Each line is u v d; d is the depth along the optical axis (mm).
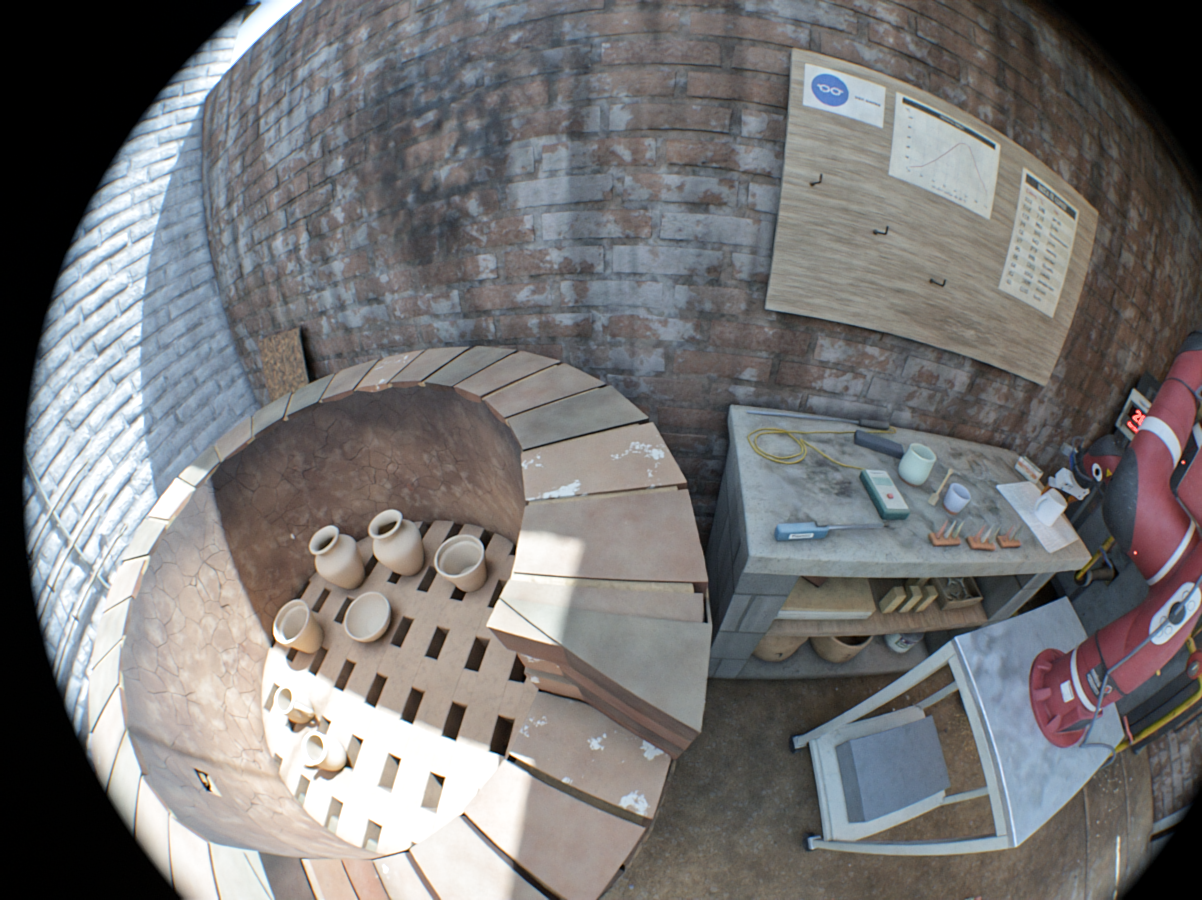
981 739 327
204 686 316
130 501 423
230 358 951
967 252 614
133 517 438
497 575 944
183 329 611
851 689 1178
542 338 975
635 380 1039
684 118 559
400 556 820
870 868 624
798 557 635
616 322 928
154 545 285
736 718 1125
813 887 615
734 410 1025
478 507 1001
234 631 507
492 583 923
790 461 852
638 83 502
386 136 535
